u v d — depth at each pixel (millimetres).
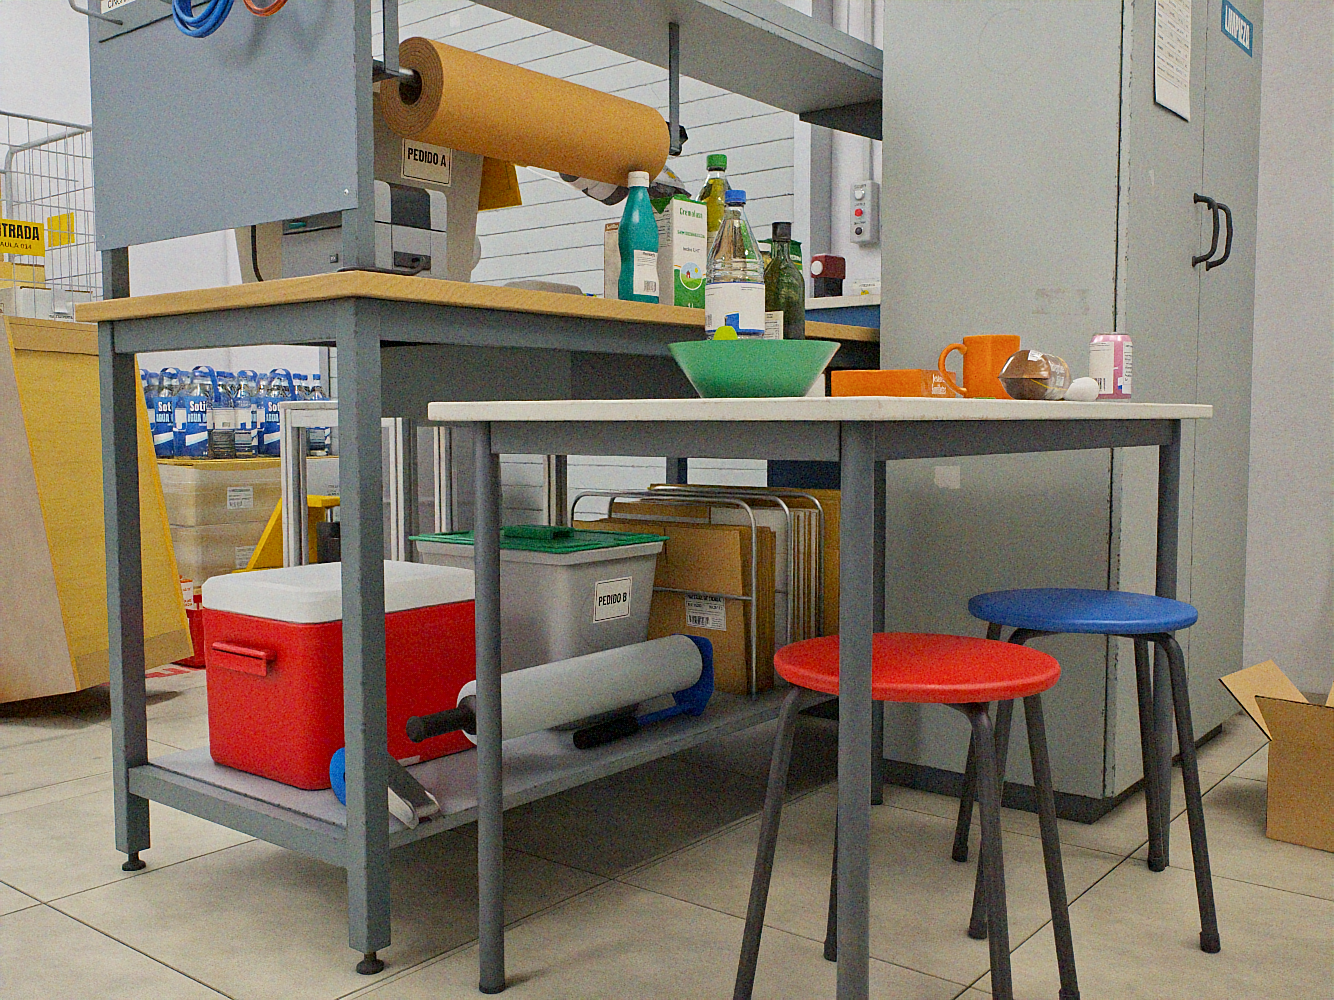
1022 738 2285
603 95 2004
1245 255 2703
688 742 2166
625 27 2182
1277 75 2909
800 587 2555
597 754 2047
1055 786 2251
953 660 1398
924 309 2357
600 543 2220
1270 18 2911
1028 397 1553
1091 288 2159
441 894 1899
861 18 3570
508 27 4295
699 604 2518
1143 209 2174
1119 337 1976
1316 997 1557
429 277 1663
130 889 1921
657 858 2055
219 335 1749
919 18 2329
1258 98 2729
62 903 1866
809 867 2011
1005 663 1375
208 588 1963
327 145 1571
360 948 1621
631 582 2283
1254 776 2516
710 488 2786
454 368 2164
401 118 1777
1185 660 2488
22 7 4875
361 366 1564
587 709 2026
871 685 1224
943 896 1888
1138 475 2215
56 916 1817
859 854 1225
